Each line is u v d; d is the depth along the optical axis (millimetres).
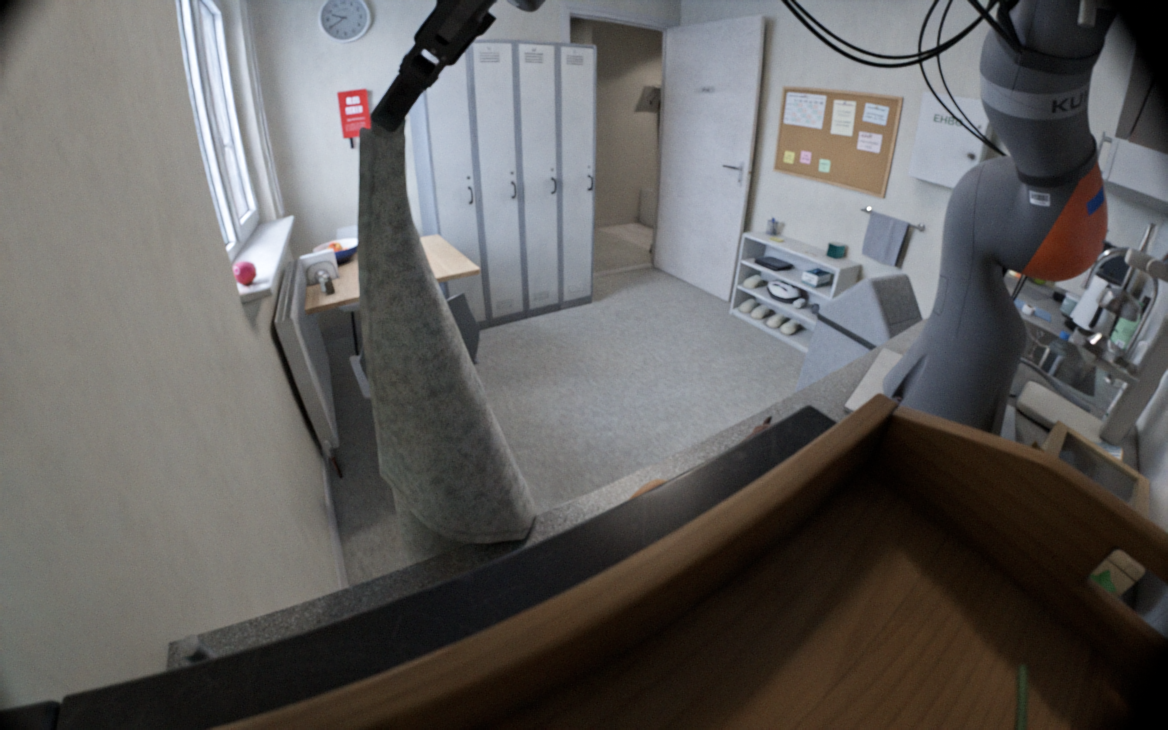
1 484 180
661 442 1933
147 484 403
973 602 99
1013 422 573
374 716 65
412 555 502
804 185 2495
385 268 310
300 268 1953
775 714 85
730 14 2424
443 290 2654
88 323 344
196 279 738
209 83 1172
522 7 238
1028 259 402
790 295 2646
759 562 125
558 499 1666
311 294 1594
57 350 282
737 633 106
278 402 1252
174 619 356
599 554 144
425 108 2024
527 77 2182
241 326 1026
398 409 374
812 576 118
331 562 1252
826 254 2394
